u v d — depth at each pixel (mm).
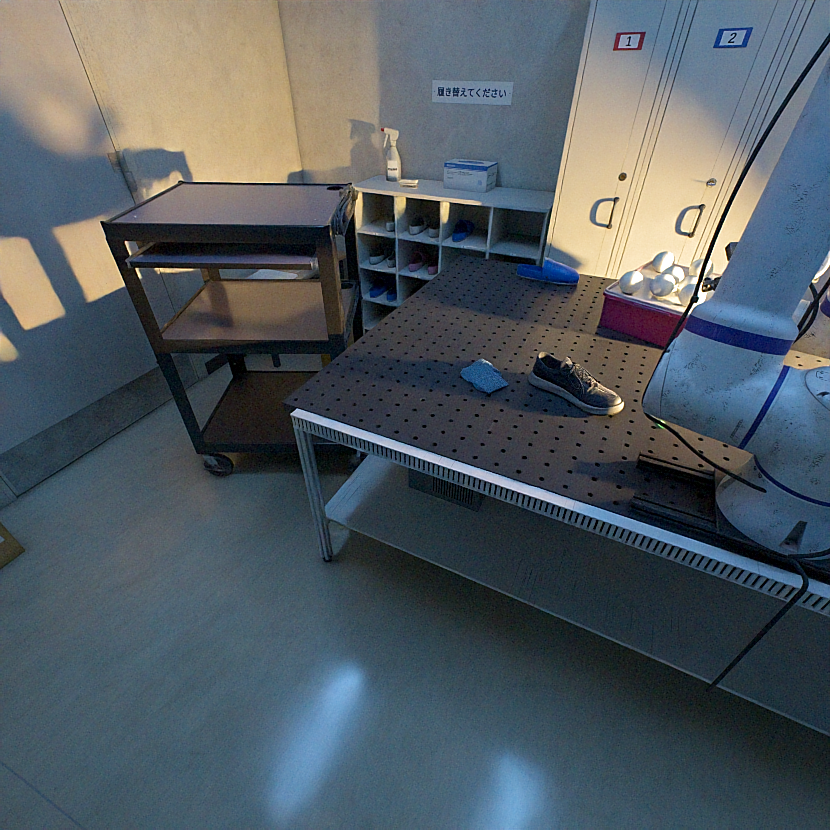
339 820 1109
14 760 1209
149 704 1303
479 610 1517
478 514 1545
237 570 1633
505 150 2352
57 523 1800
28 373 1812
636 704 1305
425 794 1146
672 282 1427
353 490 1629
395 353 1416
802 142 673
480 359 1336
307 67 2541
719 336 755
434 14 2169
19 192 1645
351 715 1278
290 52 2537
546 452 1060
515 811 1123
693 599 1310
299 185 1764
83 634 1459
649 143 1682
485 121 2319
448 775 1175
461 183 2369
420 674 1361
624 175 1765
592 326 1562
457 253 2688
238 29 2261
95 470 2027
